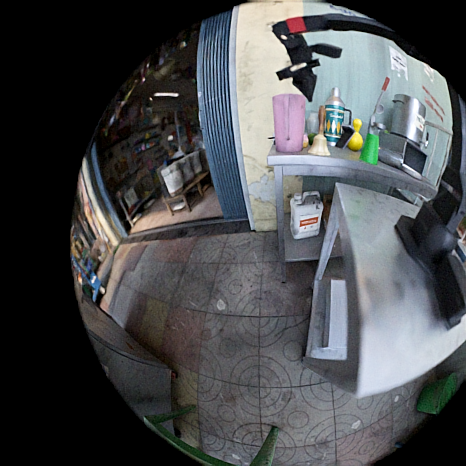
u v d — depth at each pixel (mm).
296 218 736
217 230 1276
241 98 508
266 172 878
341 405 330
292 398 394
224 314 711
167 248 1096
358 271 166
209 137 785
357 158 403
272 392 418
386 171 366
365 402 303
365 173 404
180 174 1337
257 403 365
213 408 288
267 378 473
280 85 476
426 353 62
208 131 747
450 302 75
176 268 926
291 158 353
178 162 1238
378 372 75
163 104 1415
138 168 1591
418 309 110
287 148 382
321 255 590
